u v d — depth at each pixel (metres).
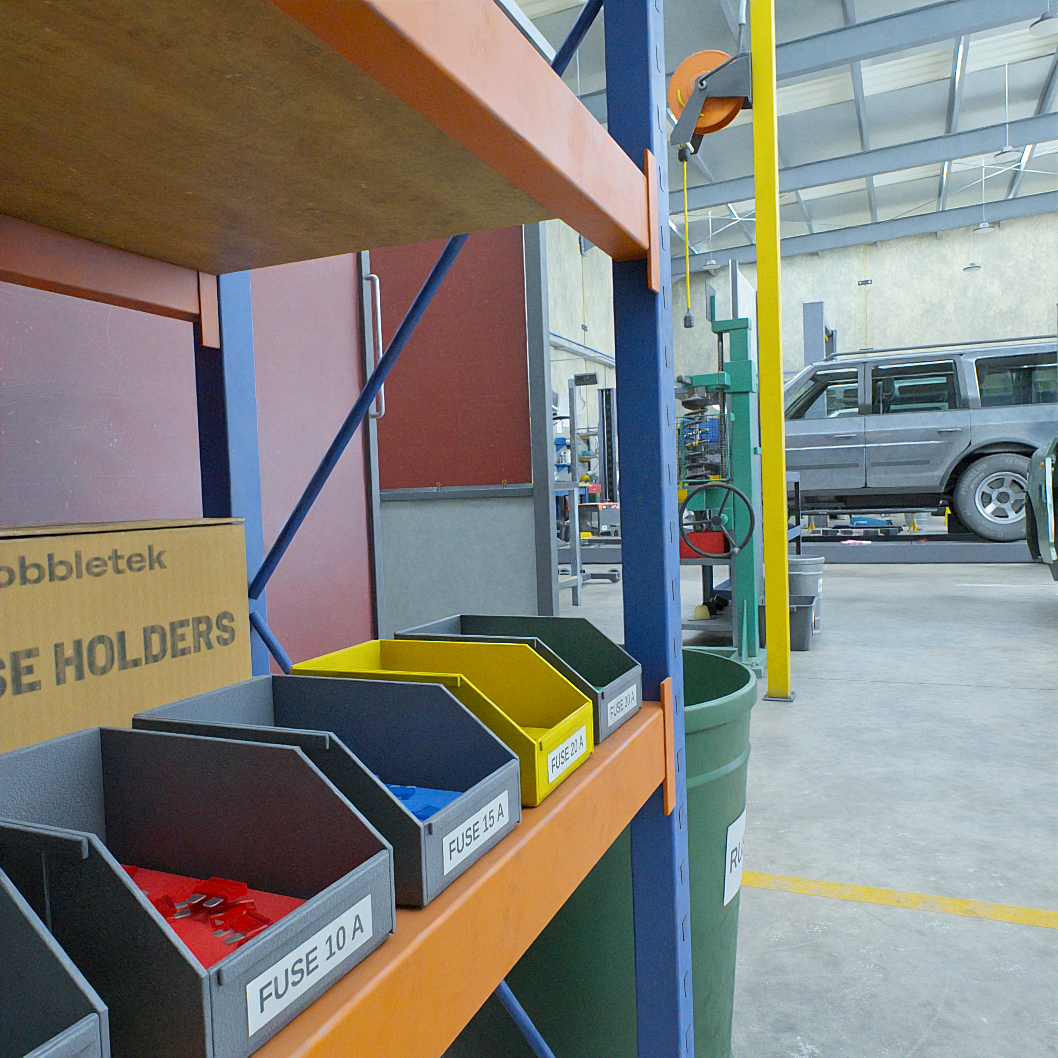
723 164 14.866
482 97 0.433
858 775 2.407
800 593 4.601
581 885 0.956
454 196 0.698
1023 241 19.098
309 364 1.477
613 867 0.955
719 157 14.541
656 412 0.743
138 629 0.550
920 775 2.388
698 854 0.996
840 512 11.917
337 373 1.549
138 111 0.527
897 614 5.218
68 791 0.411
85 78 0.484
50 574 0.496
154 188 0.655
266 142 0.579
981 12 9.763
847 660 3.944
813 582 4.607
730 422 4.237
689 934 0.800
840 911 1.652
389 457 2.764
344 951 0.332
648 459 0.748
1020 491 8.136
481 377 2.626
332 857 0.373
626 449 0.755
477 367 2.629
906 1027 1.296
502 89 0.455
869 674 3.645
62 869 0.292
